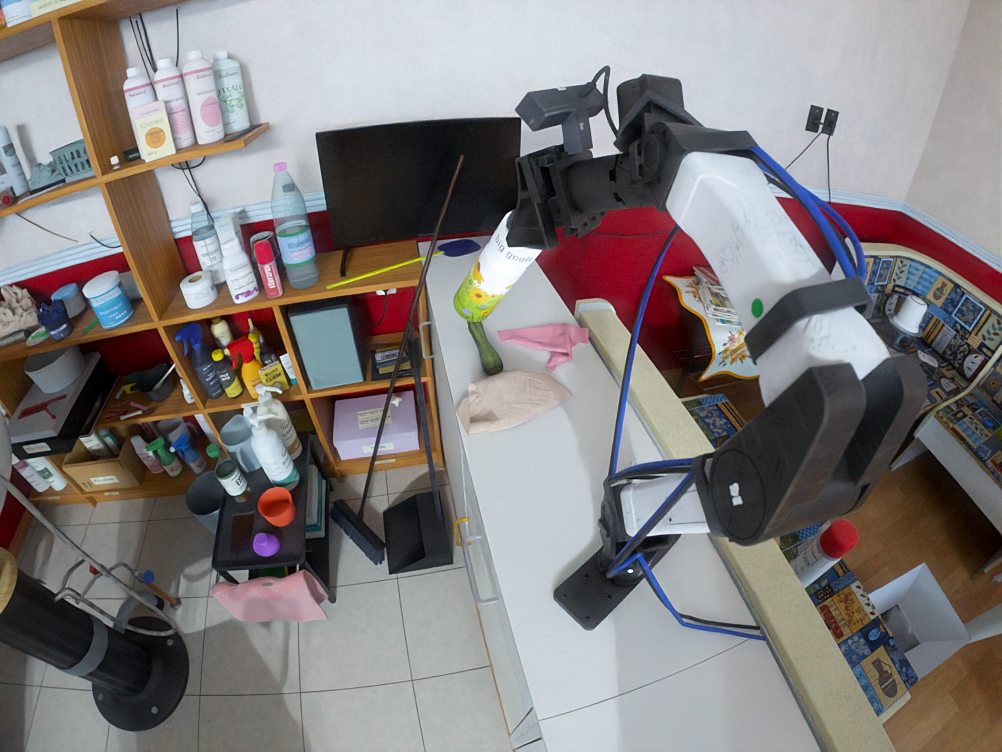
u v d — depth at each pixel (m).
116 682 0.759
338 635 1.108
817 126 1.308
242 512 1.081
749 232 0.230
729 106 1.219
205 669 0.959
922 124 1.380
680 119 0.334
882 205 1.647
